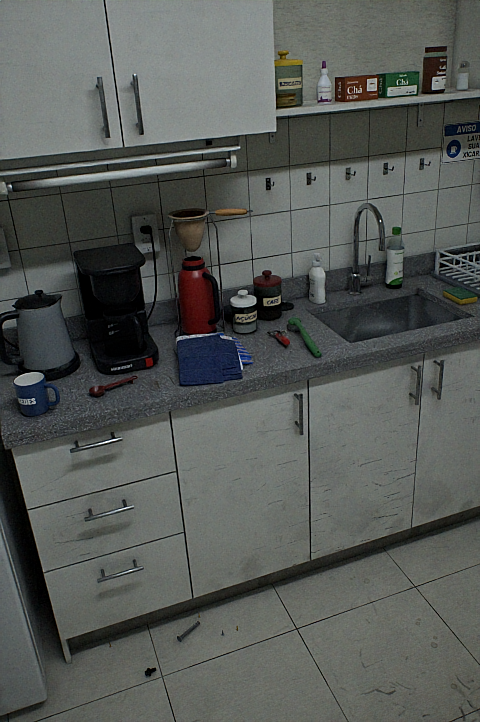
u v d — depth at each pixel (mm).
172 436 1786
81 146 1549
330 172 2170
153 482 1808
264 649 1993
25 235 1904
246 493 1944
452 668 1895
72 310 2044
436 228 2413
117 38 1485
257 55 1610
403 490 2184
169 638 2052
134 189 1963
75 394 1736
